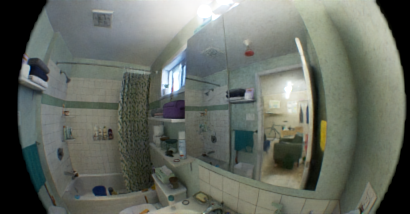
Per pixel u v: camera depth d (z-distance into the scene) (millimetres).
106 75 1297
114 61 1382
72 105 849
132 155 1152
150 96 1648
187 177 819
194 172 747
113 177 1164
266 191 366
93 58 1075
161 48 1334
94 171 981
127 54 1296
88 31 564
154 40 1132
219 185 559
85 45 729
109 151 1255
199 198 566
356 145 140
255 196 397
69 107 804
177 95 946
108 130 1251
